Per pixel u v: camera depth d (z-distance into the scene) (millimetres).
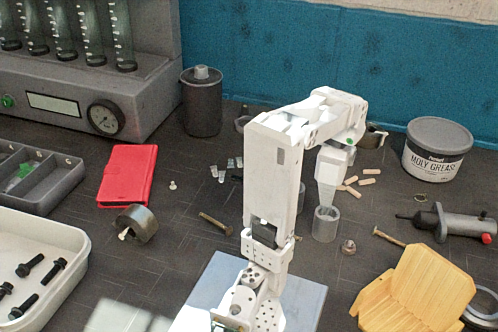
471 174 796
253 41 927
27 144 830
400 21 811
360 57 873
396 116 920
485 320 532
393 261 628
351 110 483
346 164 561
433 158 737
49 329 528
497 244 660
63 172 760
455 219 657
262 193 438
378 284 553
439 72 842
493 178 788
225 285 569
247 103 979
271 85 972
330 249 643
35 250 620
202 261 618
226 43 949
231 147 841
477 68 816
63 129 874
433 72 845
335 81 921
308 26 871
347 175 783
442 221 652
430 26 800
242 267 594
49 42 921
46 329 528
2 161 754
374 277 604
